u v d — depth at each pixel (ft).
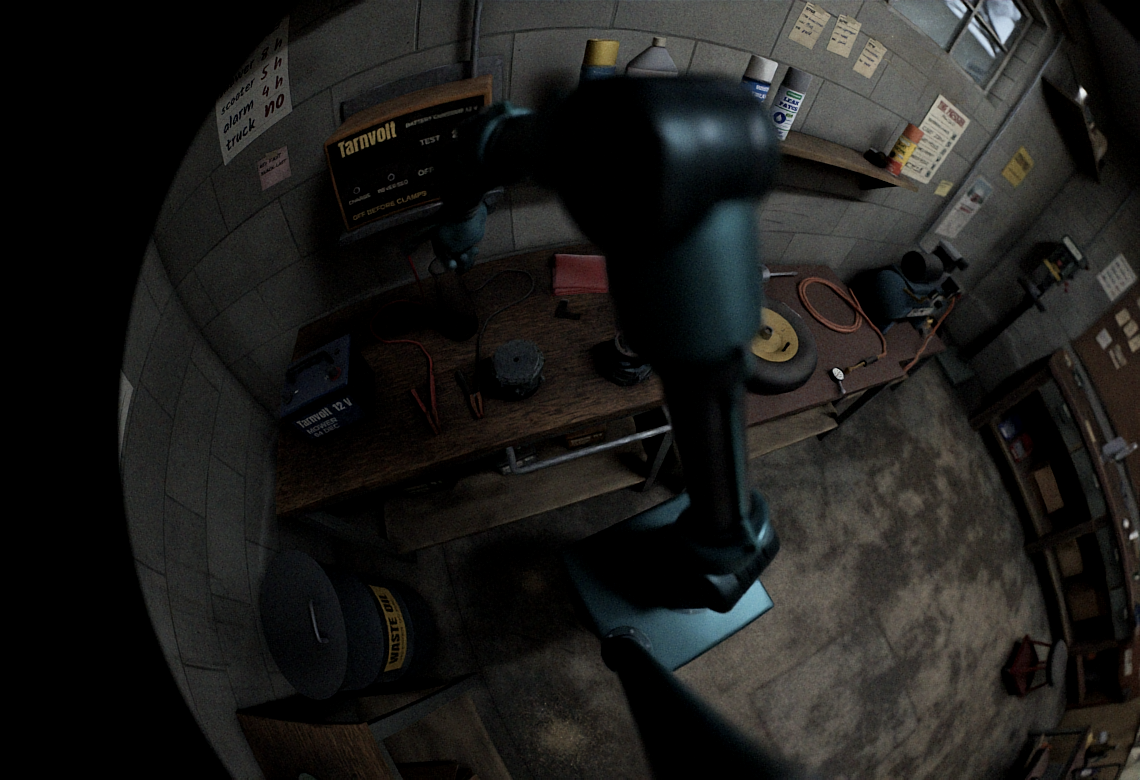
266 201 0.828
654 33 1.532
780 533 5.217
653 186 0.451
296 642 1.271
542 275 2.846
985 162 3.600
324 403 1.481
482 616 3.636
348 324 2.109
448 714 2.515
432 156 1.303
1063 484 6.384
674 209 0.486
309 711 1.175
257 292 1.269
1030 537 6.868
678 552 1.423
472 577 3.810
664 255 0.574
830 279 4.878
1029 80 1.852
